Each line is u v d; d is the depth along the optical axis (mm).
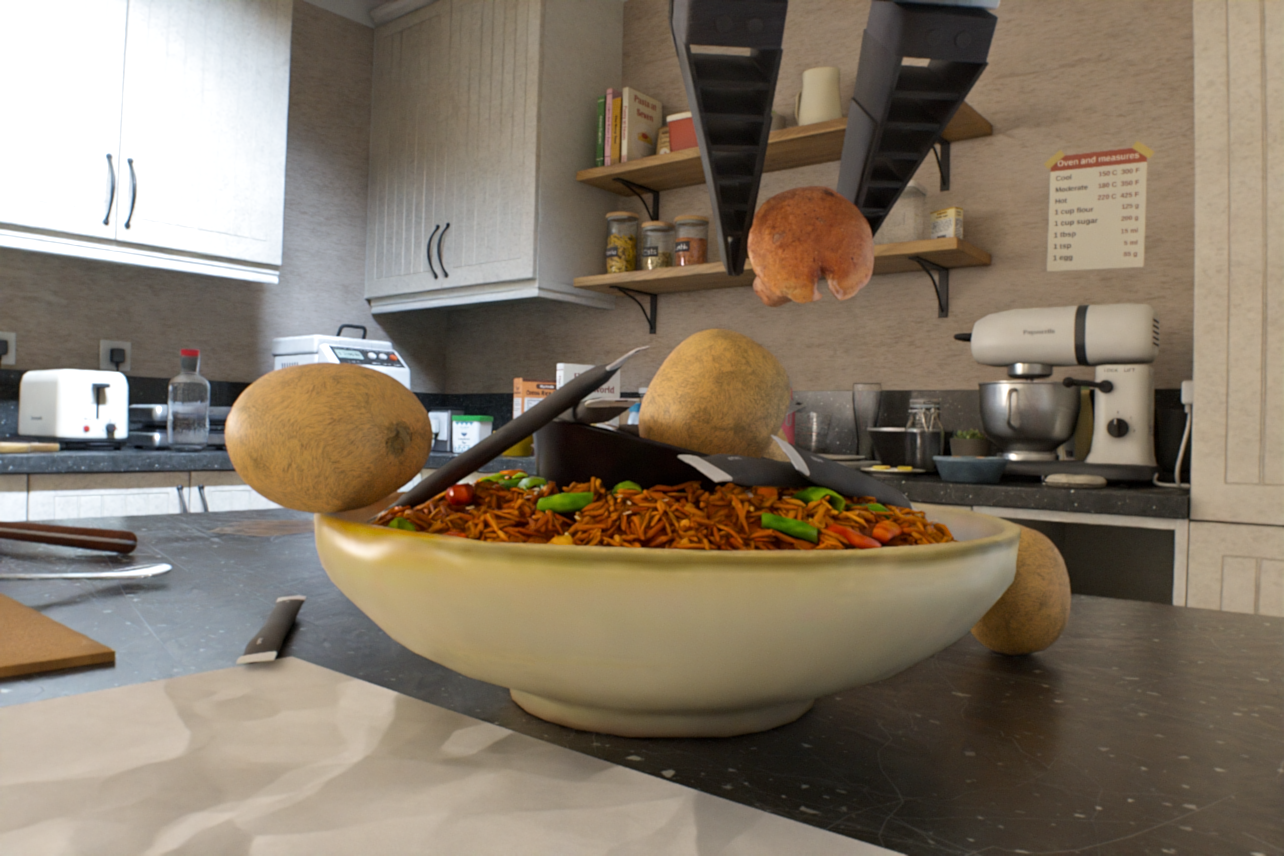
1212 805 202
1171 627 402
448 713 261
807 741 246
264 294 2911
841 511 243
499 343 3310
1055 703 283
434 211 2965
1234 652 354
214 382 2774
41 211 2071
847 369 2463
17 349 2360
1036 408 1785
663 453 251
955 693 294
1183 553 1439
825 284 2507
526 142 2705
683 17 241
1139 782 217
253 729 241
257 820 185
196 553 557
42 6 2052
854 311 2452
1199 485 1424
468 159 2865
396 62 3110
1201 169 1426
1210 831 188
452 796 202
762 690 211
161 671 293
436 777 213
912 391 2333
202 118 2364
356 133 3160
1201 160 1426
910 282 2355
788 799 206
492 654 208
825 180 2510
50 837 172
